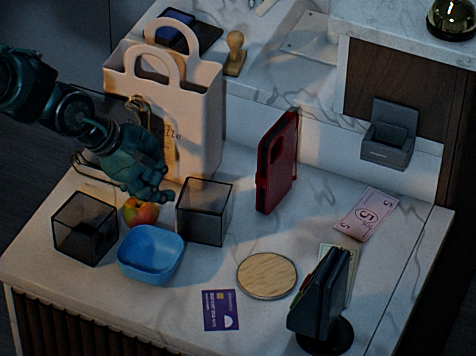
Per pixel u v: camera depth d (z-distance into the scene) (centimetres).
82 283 197.4
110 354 198.1
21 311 201.0
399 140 209.4
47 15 323.0
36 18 325.3
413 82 203.0
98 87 331.1
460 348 285.3
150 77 216.3
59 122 177.6
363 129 212.9
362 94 208.5
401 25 200.3
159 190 197.2
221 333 191.2
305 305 183.0
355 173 219.5
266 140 202.7
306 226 210.7
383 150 206.6
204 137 208.7
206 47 223.8
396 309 197.0
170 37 224.6
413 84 203.2
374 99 207.2
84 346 199.4
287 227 210.2
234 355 187.8
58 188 214.1
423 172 213.3
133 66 204.1
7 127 336.9
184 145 211.0
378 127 209.5
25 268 199.0
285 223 210.9
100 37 320.1
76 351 201.3
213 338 190.3
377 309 196.8
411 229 211.3
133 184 191.8
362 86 207.5
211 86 205.8
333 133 216.0
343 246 206.5
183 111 206.4
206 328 191.7
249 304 196.2
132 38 226.0
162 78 215.5
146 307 194.4
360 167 218.2
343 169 220.0
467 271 280.7
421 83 202.5
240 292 198.1
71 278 198.0
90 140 182.5
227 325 192.4
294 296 198.1
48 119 178.8
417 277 202.7
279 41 227.8
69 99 178.0
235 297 197.1
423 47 197.6
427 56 198.3
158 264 201.1
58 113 177.2
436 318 246.6
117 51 211.7
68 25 322.1
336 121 214.1
